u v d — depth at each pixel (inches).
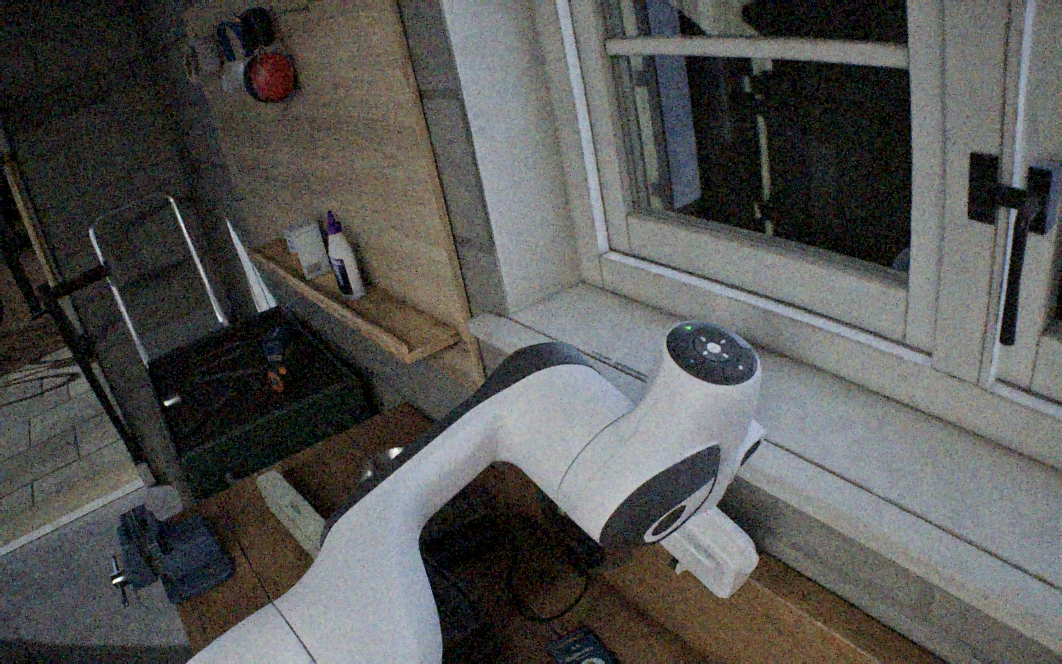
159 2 85.19
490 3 35.18
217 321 106.27
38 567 114.33
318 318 79.70
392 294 54.39
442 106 38.09
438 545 45.32
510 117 38.17
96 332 118.11
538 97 38.59
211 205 107.66
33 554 118.02
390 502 19.33
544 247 42.24
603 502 19.80
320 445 61.34
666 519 20.27
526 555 45.15
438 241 43.85
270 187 70.88
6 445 160.07
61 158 105.33
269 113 61.24
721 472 22.96
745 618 30.84
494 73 36.77
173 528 49.71
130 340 121.81
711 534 25.30
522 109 38.36
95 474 138.38
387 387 68.60
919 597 23.60
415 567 18.18
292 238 59.95
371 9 37.88
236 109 69.95
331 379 69.69
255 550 51.00
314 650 15.77
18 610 104.88
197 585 47.91
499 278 41.43
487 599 42.62
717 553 24.96
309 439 67.44
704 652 35.23
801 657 28.22
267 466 63.89
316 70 48.22
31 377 195.81
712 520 25.03
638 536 20.12
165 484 129.44
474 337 46.77
